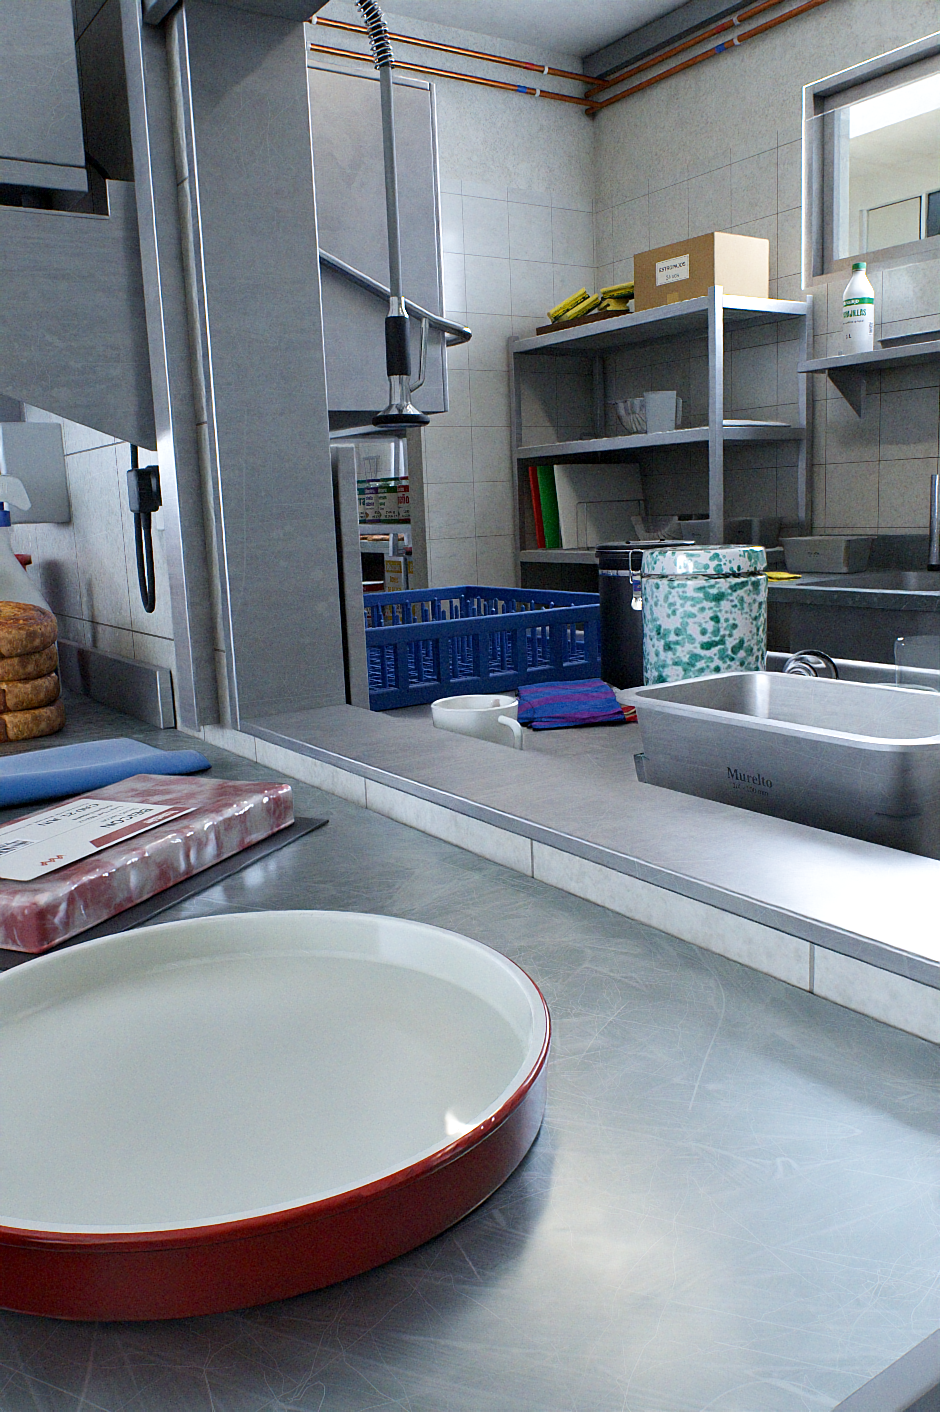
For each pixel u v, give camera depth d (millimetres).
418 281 1957
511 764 779
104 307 974
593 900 603
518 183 4089
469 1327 291
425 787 734
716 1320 290
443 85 3871
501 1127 345
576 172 4225
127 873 605
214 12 907
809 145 3463
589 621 1515
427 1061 415
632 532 4203
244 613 986
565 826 626
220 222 931
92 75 1102
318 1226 302
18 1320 300
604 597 1412
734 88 3667
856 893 503
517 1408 264
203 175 919
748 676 885
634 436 3633
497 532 4225
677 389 4059
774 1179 349
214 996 479
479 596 1945
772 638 3843
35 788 851
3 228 922
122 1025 455
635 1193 345
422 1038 433
